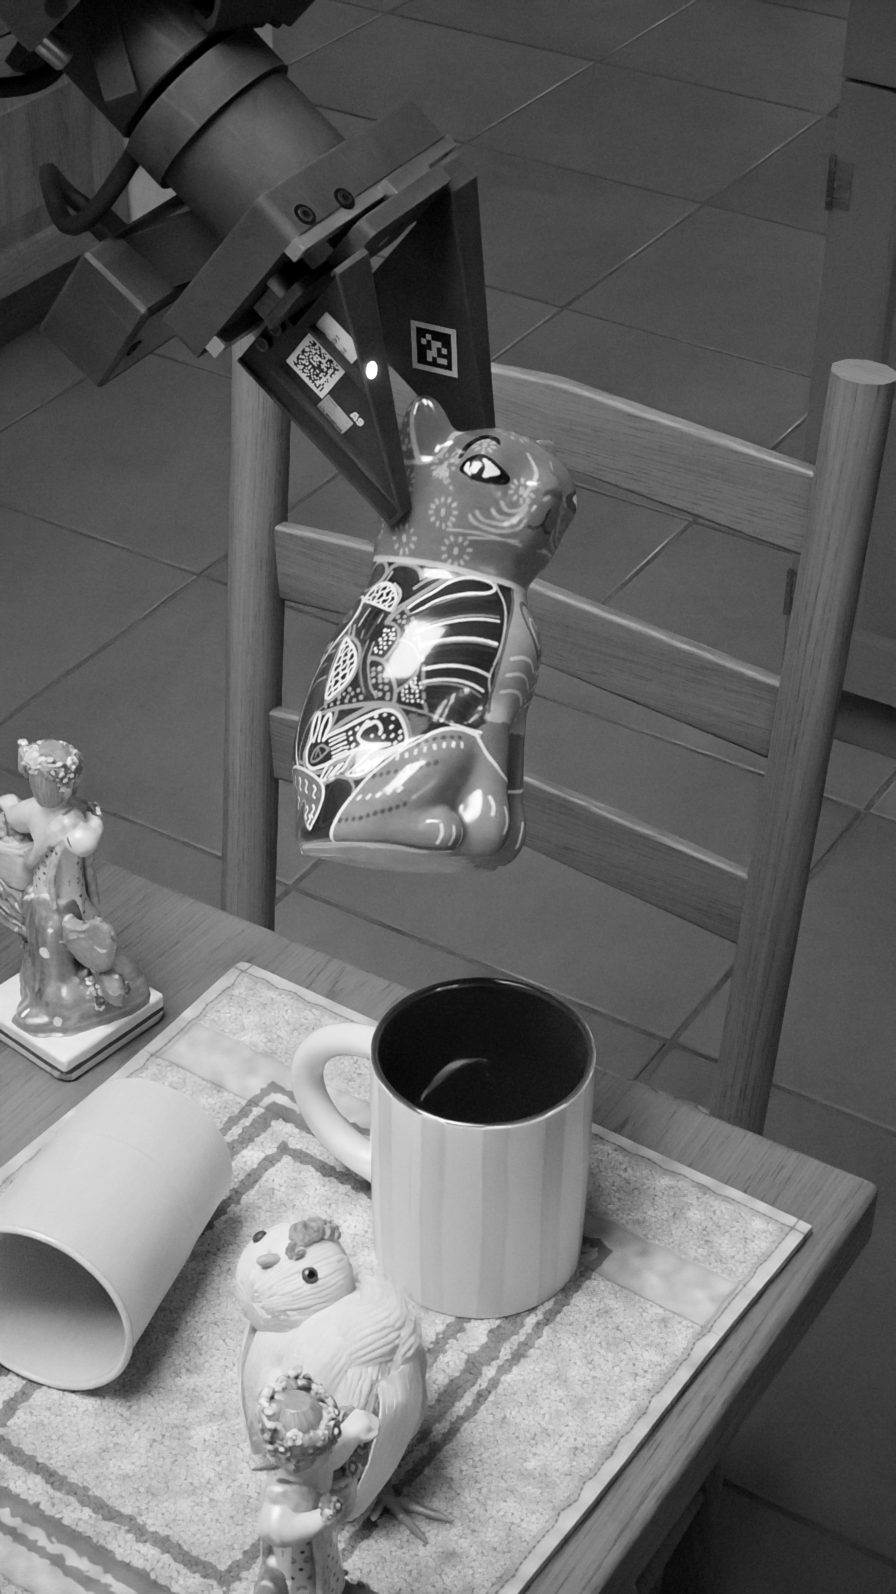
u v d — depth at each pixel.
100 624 2.785
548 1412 0.948
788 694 1.356
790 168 3.796
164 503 2.993
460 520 0.913
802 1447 1.900
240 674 1.539
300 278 0.876
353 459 0.913
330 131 0.896
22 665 2.719
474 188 0.921
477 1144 0.927
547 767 2.583
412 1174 0.948
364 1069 1.095
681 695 1.414
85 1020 1.095
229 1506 0.912
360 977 1.150
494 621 0.912
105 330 0.943
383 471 0.914
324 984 1.145
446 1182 0.941
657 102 3.996
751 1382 0.975
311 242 0.857
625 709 2.666
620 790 2.553
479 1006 0.991
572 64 4.121
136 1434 0.937
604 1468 0.927
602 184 3.740
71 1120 0.984
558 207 3.674
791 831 1.392
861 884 2.437
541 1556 0.896
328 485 3.030
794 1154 1.063
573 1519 0.909
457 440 0.922
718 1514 1.717
